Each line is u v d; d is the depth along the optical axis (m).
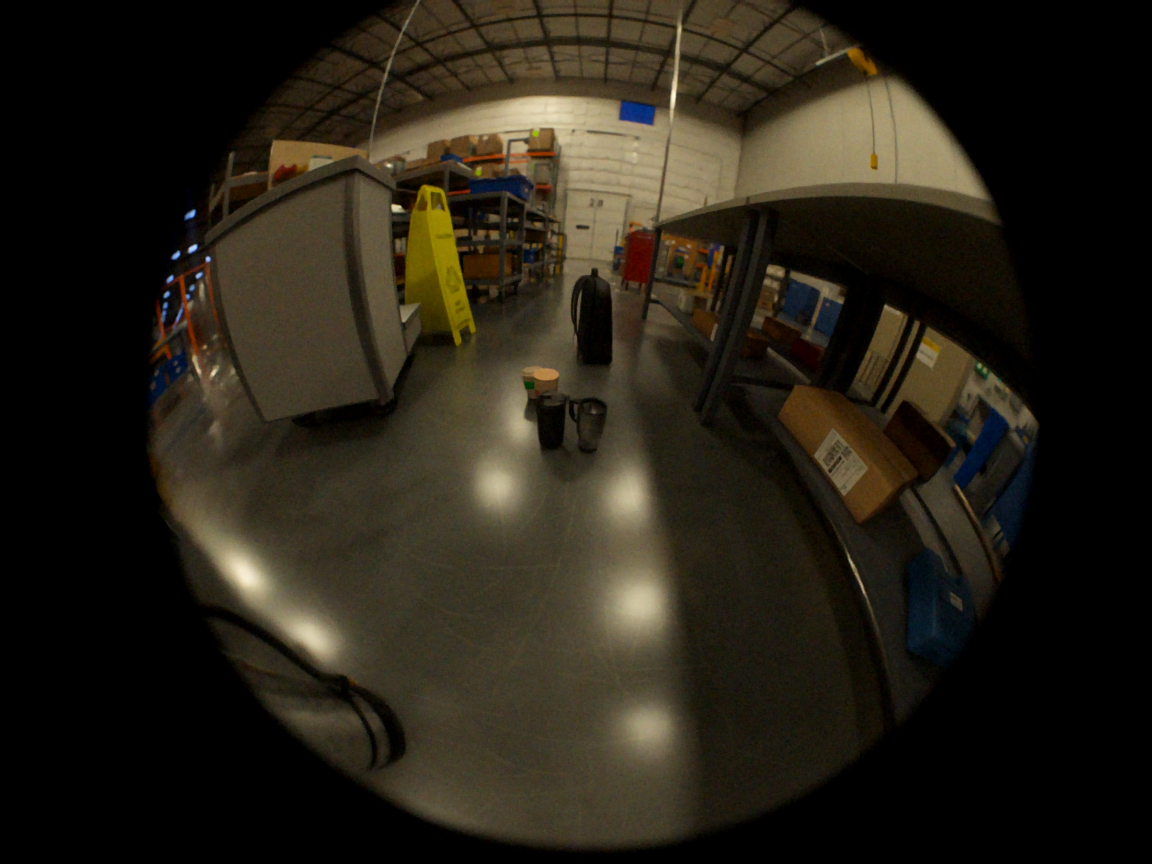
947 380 0.792
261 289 0.261
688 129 6.705
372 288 0.533
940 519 0.277
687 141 7.110
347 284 0.431
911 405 0.575
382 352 0.628
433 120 5.777
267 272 0.253
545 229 3.323
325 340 0.465
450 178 2.042
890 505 0.385
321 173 0.209
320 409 0.545
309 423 0.653
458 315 1.345
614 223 9.721
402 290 1.686
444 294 1.197
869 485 0.349
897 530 0.312
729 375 0.832
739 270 0.708
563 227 9.827
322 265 0.361
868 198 0.175
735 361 0.800
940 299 0.249
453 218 2.055
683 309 1.785
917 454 0.507
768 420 0.710
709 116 6.095
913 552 0.240
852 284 0.678
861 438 0.433
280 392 0.429
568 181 8.553
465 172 1.911
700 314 1.390
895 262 0.316
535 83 5.315
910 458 0.544
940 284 0.194
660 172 8.185
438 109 5.430
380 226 0.515
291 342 0.398
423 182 1.990
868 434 0.452
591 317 1.158
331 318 0.448
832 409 0.540
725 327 0.830
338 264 0.388
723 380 0.844
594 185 8.667
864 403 1.024
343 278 0.416
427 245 1.039
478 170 7.039
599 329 1.191
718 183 8.165
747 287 0.668
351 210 0.330
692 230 1.443
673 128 6.784
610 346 1.259
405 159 6.546
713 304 2.104
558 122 6.779
